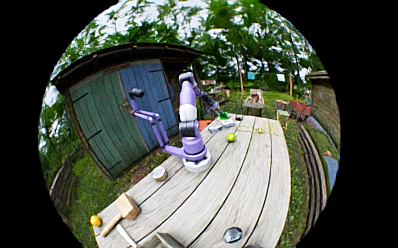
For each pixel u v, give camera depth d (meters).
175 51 1.573
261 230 0.120
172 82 2.633
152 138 1.841
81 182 1.191
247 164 0.381
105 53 0.545
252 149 0.452
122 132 1.335
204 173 0.408
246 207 0.220
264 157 0.375
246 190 0.276
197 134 0.359
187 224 0.221
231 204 0.251
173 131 2.242
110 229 0.146
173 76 2.537
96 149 0.986
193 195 0.323
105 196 0.974
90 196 0.852
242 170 0.363
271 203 0.184
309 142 0.586
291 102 1.686
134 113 0.501
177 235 0.186
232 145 0.530
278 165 0.299
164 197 0.332
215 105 0.606
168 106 1.970
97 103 0.875
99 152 1.034
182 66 2.634
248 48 6.503
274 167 0.302
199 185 0.361
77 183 1.134
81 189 0.966
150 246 0.122
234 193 0.285
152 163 1.643
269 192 0.224
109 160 1.193
